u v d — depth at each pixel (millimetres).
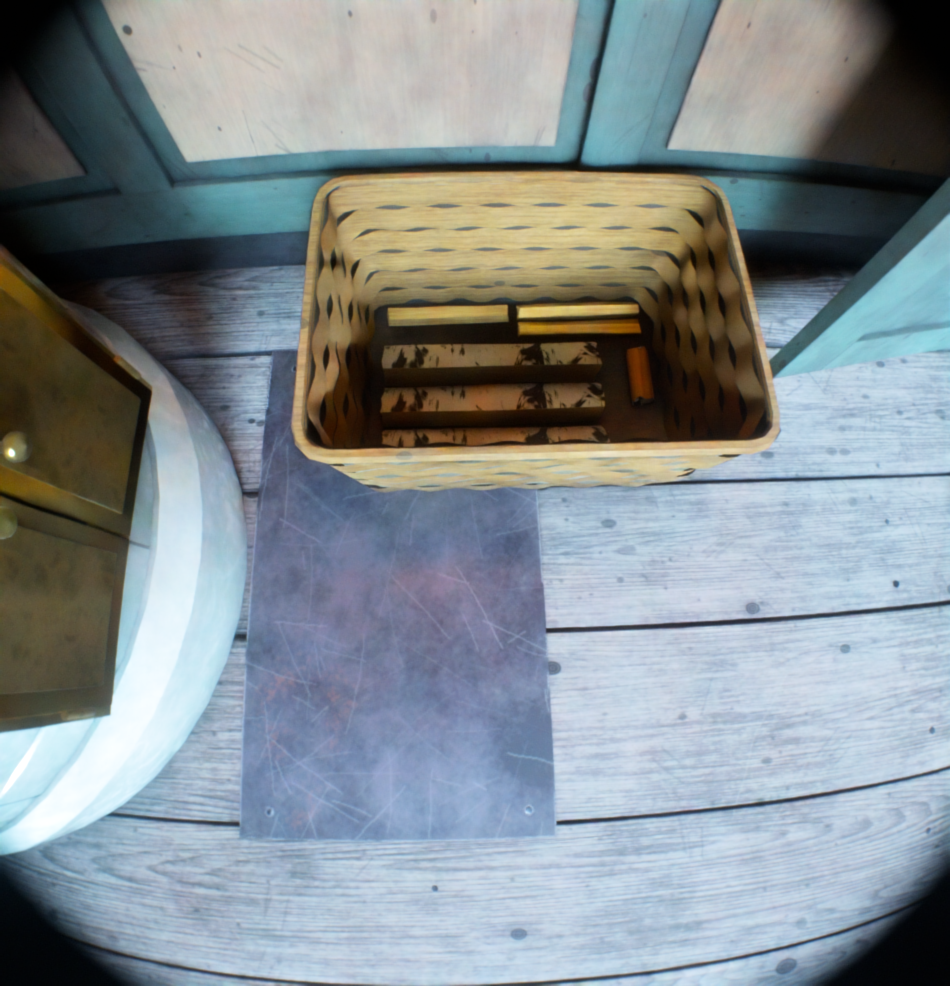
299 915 535
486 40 469
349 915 536
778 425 489
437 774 581
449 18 447
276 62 478
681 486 684
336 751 587
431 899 543
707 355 594
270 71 486
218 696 603
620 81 506
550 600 641
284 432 698
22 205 609
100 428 389
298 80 499
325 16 438
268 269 776
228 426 703
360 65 488
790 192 642
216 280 770
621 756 589
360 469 535
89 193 612
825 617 637
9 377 297
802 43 455
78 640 353
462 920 537
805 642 627
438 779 579
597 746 593
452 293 739
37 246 678
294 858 553
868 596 643
